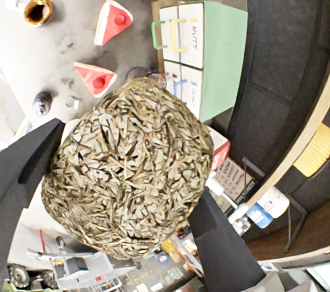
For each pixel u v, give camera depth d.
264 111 0.460
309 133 0.173
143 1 0.237
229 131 0.674
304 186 0.398
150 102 0.054
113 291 3.472
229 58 0.268
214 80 0.284
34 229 1.435
